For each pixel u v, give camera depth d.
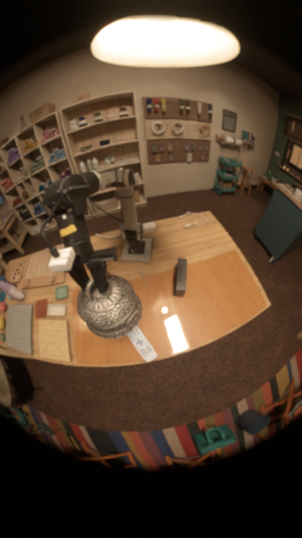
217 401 0.481
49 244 0.152
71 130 1.075
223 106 1.206
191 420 0.370
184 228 0.826
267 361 0.611
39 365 0.672
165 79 0.854
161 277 0.624
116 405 0.531
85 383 0.664
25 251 1.810
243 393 0.456
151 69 0.692
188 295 0.555
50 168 1.324
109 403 0.539
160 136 1.592
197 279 0.601
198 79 0.829
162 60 0.101
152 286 0.598
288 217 0.957
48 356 0.336
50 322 0.455
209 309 0.501
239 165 1.867
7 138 0.662
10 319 0.412
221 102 1.147
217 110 1.283
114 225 2.007
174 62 0.104
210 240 0.751
